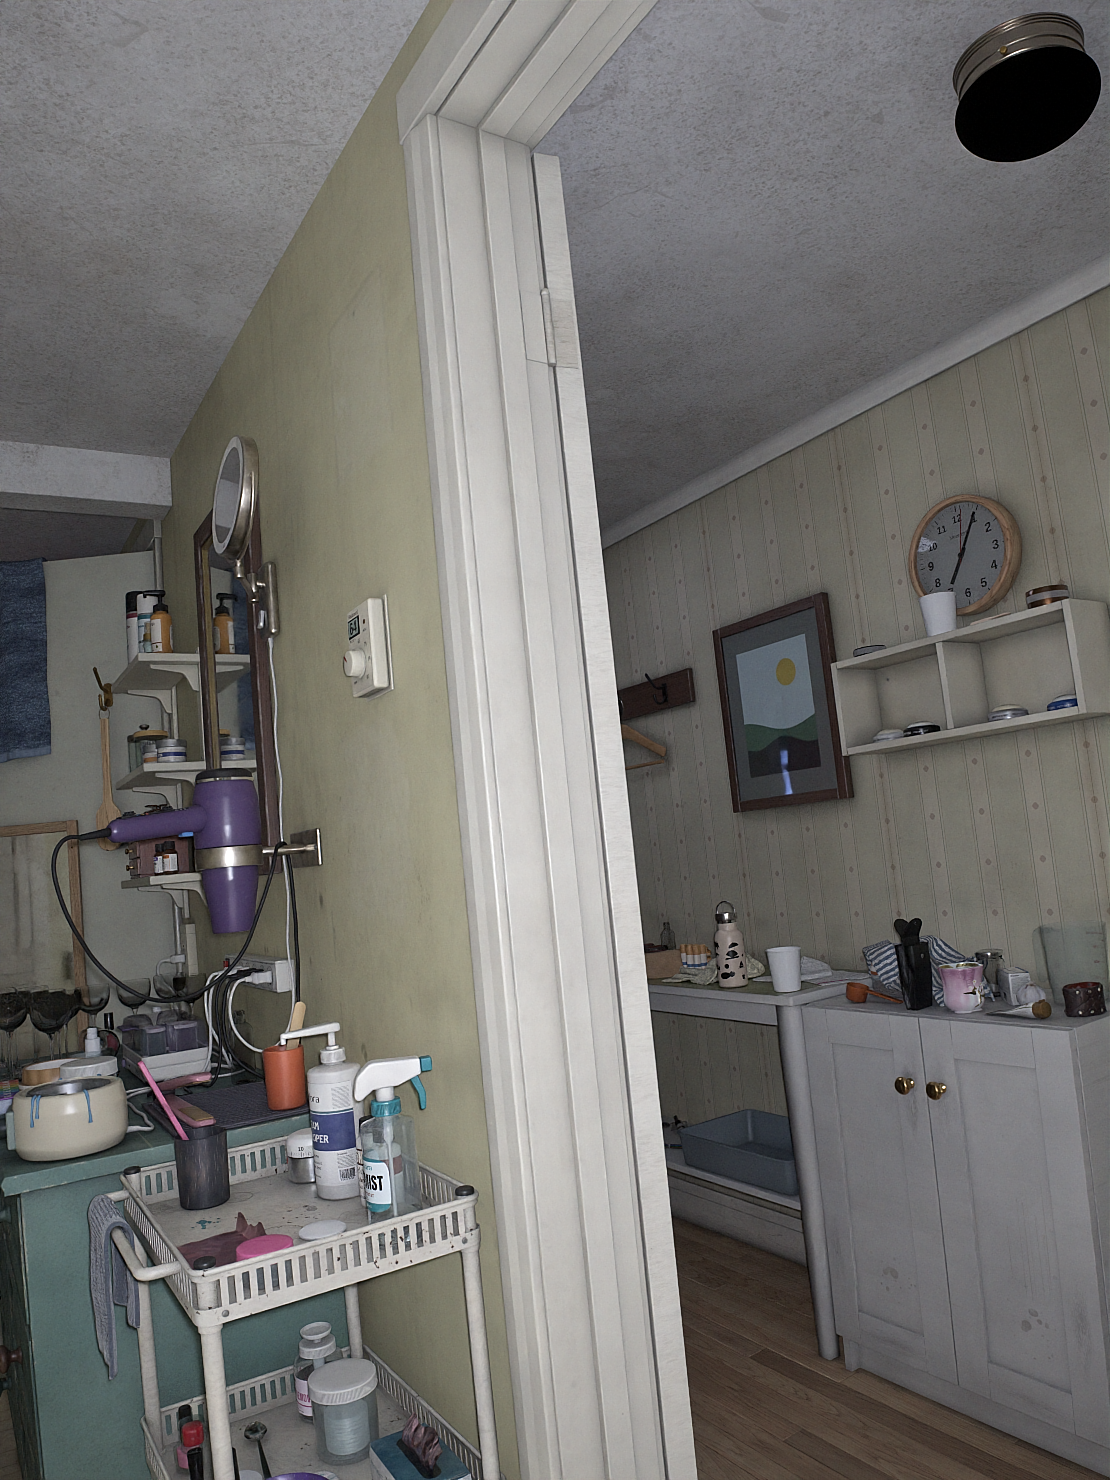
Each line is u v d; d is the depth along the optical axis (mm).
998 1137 1762
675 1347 1085
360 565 1383
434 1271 1242
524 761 1094
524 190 1211
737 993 2308
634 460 2725
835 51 1312
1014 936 2110
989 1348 1776
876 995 2086
